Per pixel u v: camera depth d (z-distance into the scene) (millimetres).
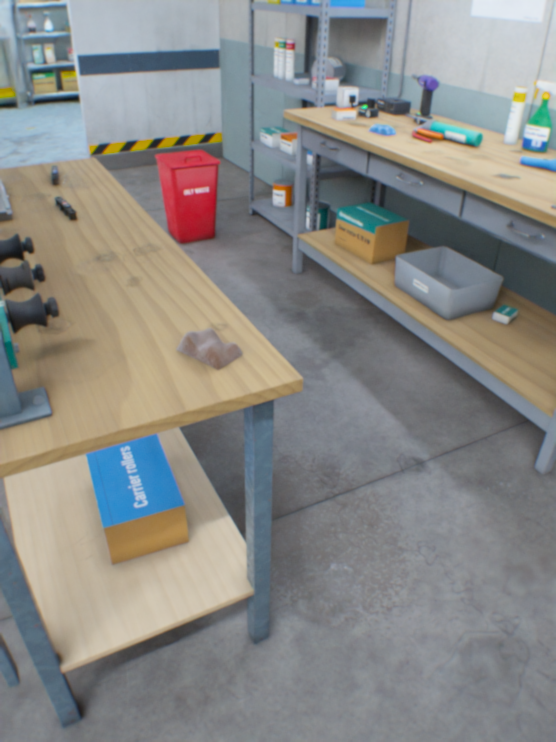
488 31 2555
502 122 2622
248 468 1180
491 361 2221
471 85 2726
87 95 4811
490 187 1899
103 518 1373
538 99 2422
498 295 2695
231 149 5425
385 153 2320
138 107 5051
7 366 871
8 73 7907
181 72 5063
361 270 2890
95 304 1247
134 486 1462
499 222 1956
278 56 3593
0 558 974
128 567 1424
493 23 2520
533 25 2346
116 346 1108
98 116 4938
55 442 877
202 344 1082
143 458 1548
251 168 4051
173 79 5063
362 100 3084
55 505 1585
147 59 4877
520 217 1871
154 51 4872
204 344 1078
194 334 1088
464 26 2668
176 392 990
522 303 2634
